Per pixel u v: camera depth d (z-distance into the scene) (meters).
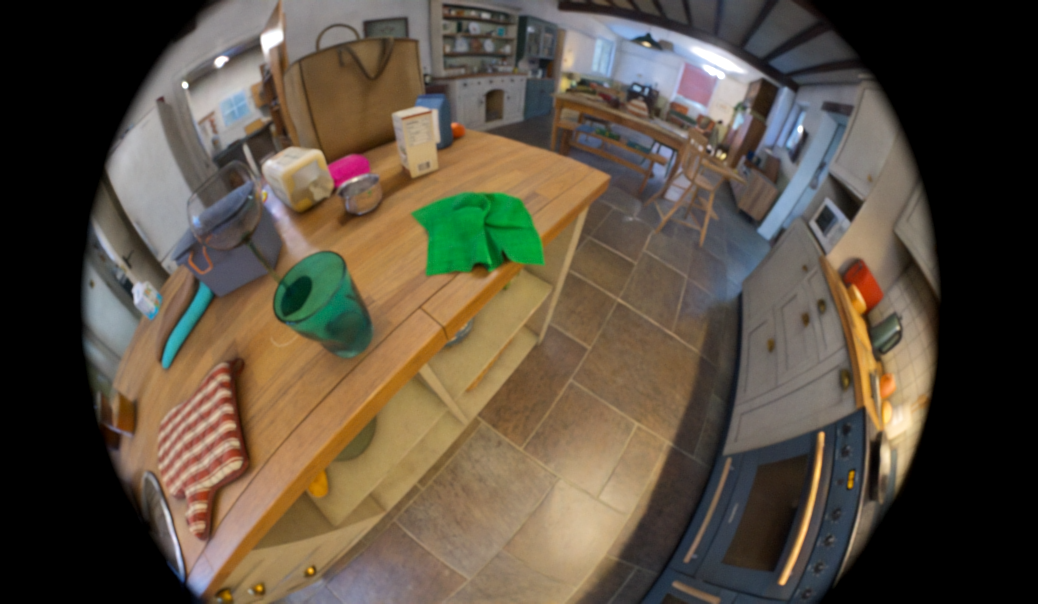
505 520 0.780
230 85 1.178
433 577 0.587
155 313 0.199
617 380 1.169
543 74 3.343
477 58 2.552
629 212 2.079
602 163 2.732
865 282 0.324
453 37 2.032
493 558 0.672
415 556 0.639
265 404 0.190
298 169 0.332
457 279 0.313
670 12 1.482
